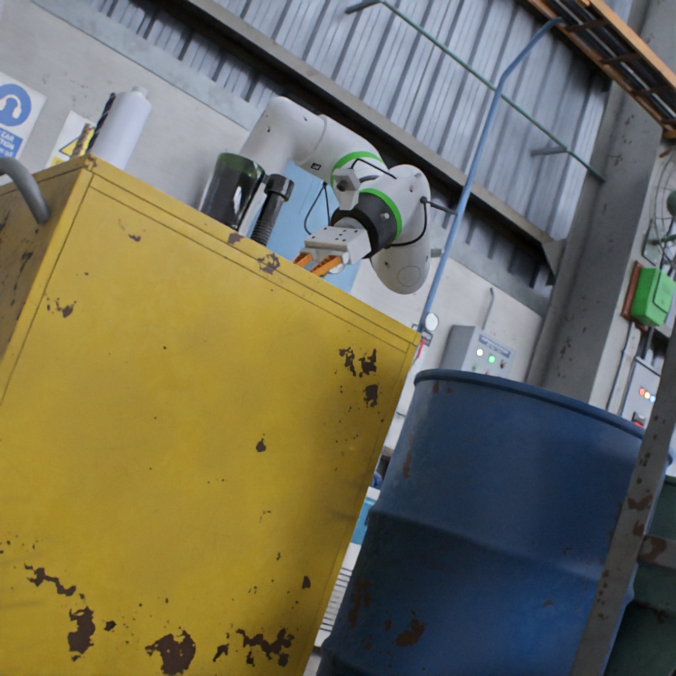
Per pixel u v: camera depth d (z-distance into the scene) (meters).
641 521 1.002
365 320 1.423
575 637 1.657
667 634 2.008
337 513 1.414
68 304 1.150
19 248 1.233
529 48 4.552
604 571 1.014
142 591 1.231
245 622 1.329
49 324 1.137
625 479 1.709
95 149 1.227
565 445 1.681
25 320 1.118
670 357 1.053
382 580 1.747
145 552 1.231
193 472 1.268
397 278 1.698
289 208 3.562
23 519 1.129
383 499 1.865
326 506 1.402
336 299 1.390
